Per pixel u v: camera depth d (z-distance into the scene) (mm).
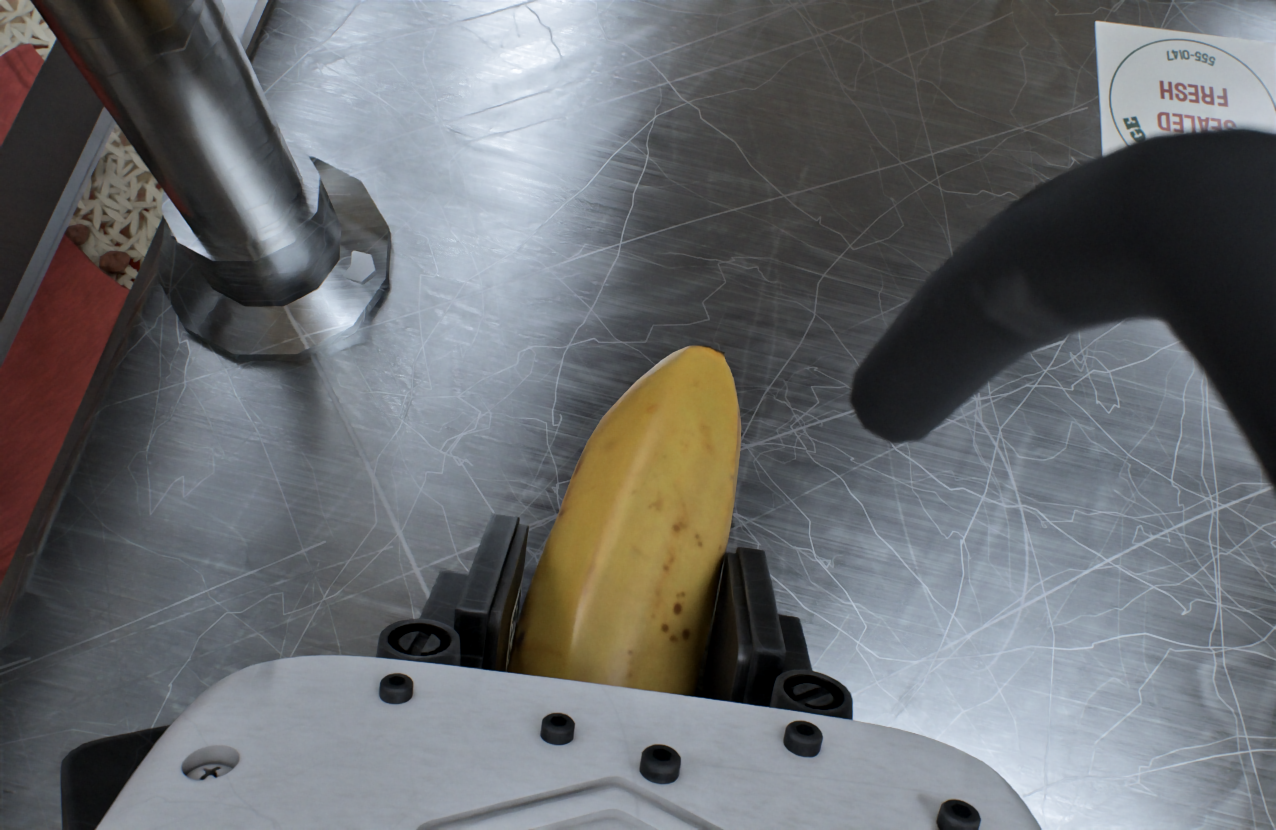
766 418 241
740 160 262
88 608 217
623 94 266
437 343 241
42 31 632
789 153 264
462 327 243
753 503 234
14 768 207
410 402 236
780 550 231
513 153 258
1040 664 227
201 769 108
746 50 273
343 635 219
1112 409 247
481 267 248
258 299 229
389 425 234
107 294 576
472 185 255
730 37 274
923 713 222
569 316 246
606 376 241
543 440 236
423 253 248
